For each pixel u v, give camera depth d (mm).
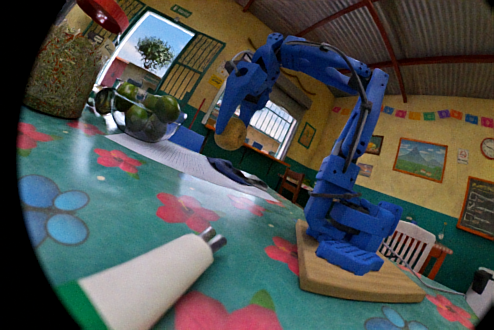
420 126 1564
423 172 1378
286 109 2386
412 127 1673
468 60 573
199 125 1836
